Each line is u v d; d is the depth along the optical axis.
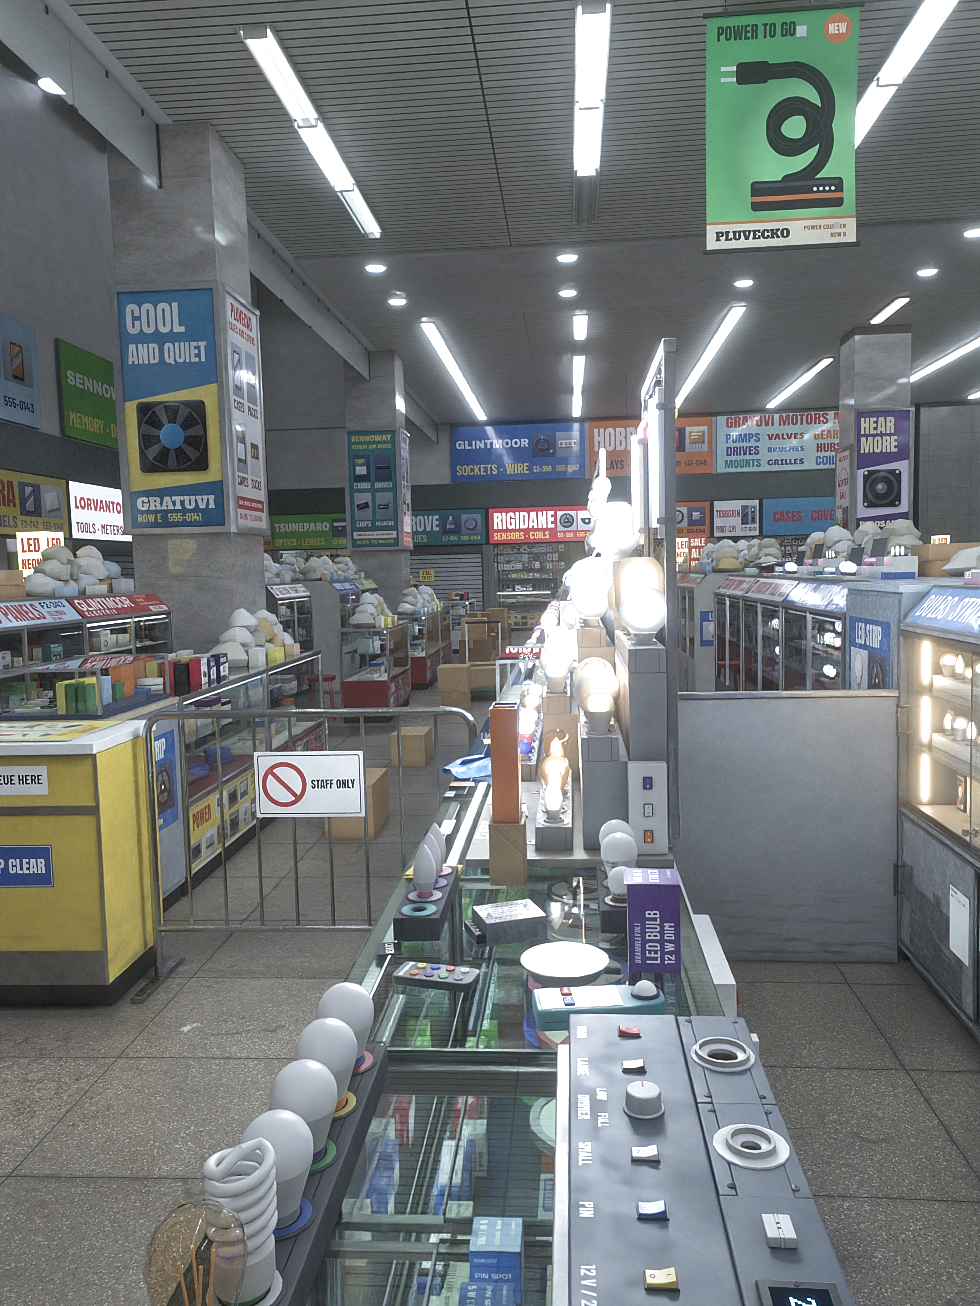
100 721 3.810
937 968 3.311
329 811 3.587
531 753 2.590
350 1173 0.905
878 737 3.628
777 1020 3.257
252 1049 3.155
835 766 3.650
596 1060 0.963
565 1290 0.741
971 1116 2.688
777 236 5.450
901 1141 2.579
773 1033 3.169
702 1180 0.775
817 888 3.694
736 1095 0.898
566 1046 1.108
